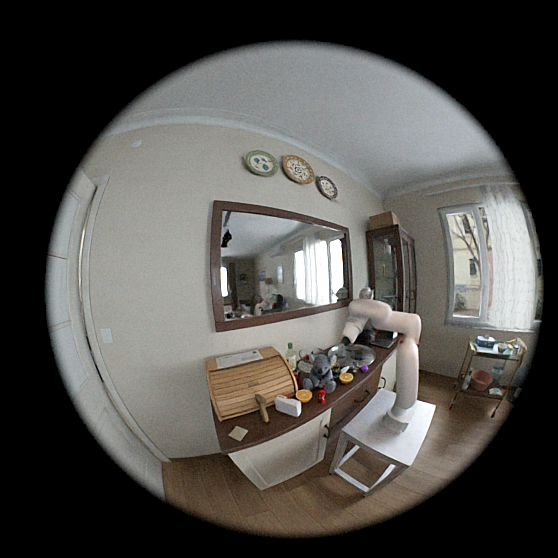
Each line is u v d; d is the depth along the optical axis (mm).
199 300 668
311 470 555
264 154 784
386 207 1806
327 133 821
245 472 305
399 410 399
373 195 1691
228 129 621
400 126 523
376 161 1095
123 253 409
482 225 664
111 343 350
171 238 567
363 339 1158
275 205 886
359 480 379
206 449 571
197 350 653
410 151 772
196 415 596
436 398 886
